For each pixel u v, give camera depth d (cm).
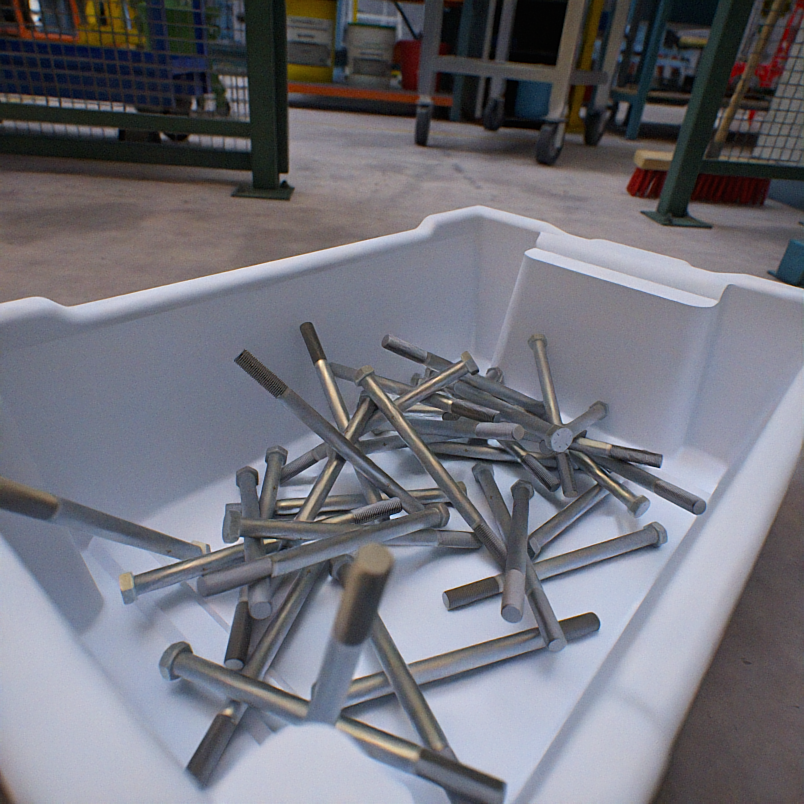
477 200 137.3
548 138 186.8
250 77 114.6
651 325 46.8
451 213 55.9
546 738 28.6
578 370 52.5
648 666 16.0
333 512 41.1
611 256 50.5
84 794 11.3
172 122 118.7
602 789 12.2
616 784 12.3
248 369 34.8
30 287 71.4
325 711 18.9
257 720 27.7
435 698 29.9
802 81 162.3
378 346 52.5
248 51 112.3
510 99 330.6
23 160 133.6
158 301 35.5
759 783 27.8
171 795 11.4
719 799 27.1
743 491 23.2
